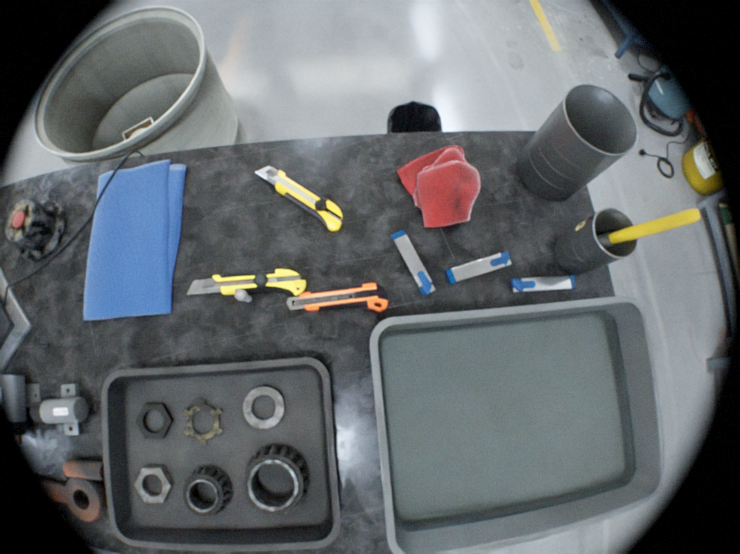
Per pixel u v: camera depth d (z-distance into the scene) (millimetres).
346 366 552
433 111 1465
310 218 607
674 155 1859
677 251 1707
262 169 612
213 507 466
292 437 522
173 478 500
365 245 599
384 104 1837
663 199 1778
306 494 503
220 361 547
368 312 572
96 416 518
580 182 553
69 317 553
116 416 496
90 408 520
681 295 1649
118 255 572
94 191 608
